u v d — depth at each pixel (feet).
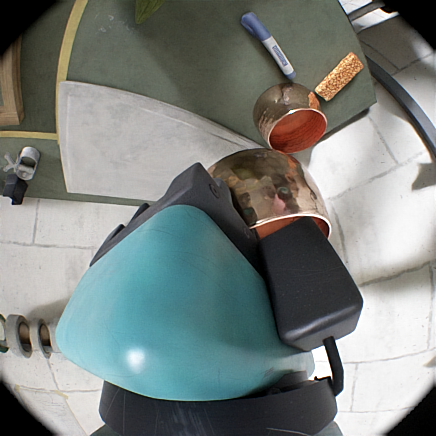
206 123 0.970
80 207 1.540
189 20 0.382
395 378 0.461
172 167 1.338
